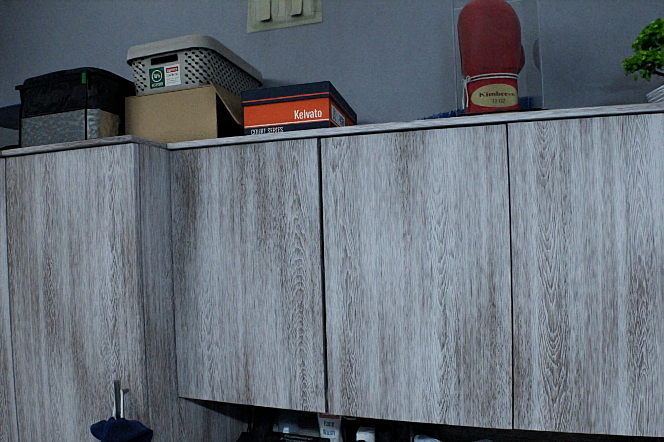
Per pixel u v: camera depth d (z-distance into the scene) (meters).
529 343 0.856
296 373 0.993
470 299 0.887
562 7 1.186
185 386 1.076
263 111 1.037
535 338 0.852
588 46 1.169
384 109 1.329
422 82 1.297
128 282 0.964
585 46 1.171
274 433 1.247
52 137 1.091
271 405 1.011
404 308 0.924
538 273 0.851
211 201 1.051
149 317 0.992
